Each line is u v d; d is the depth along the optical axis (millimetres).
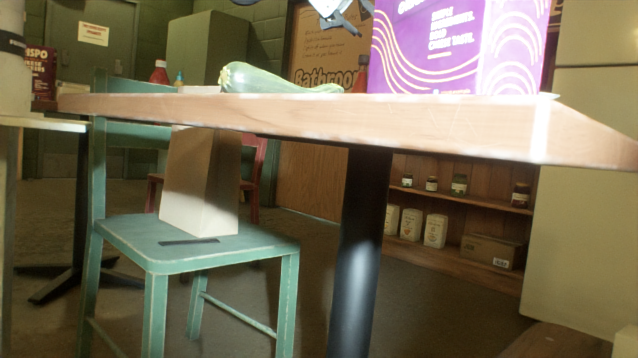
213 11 4101
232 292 1881
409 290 2152
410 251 2673
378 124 249
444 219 2600
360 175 694
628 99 1589
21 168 4099
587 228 1678
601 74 1653
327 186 3688
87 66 4521
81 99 620
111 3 4604
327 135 278
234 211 1092
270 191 4137
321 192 3738
